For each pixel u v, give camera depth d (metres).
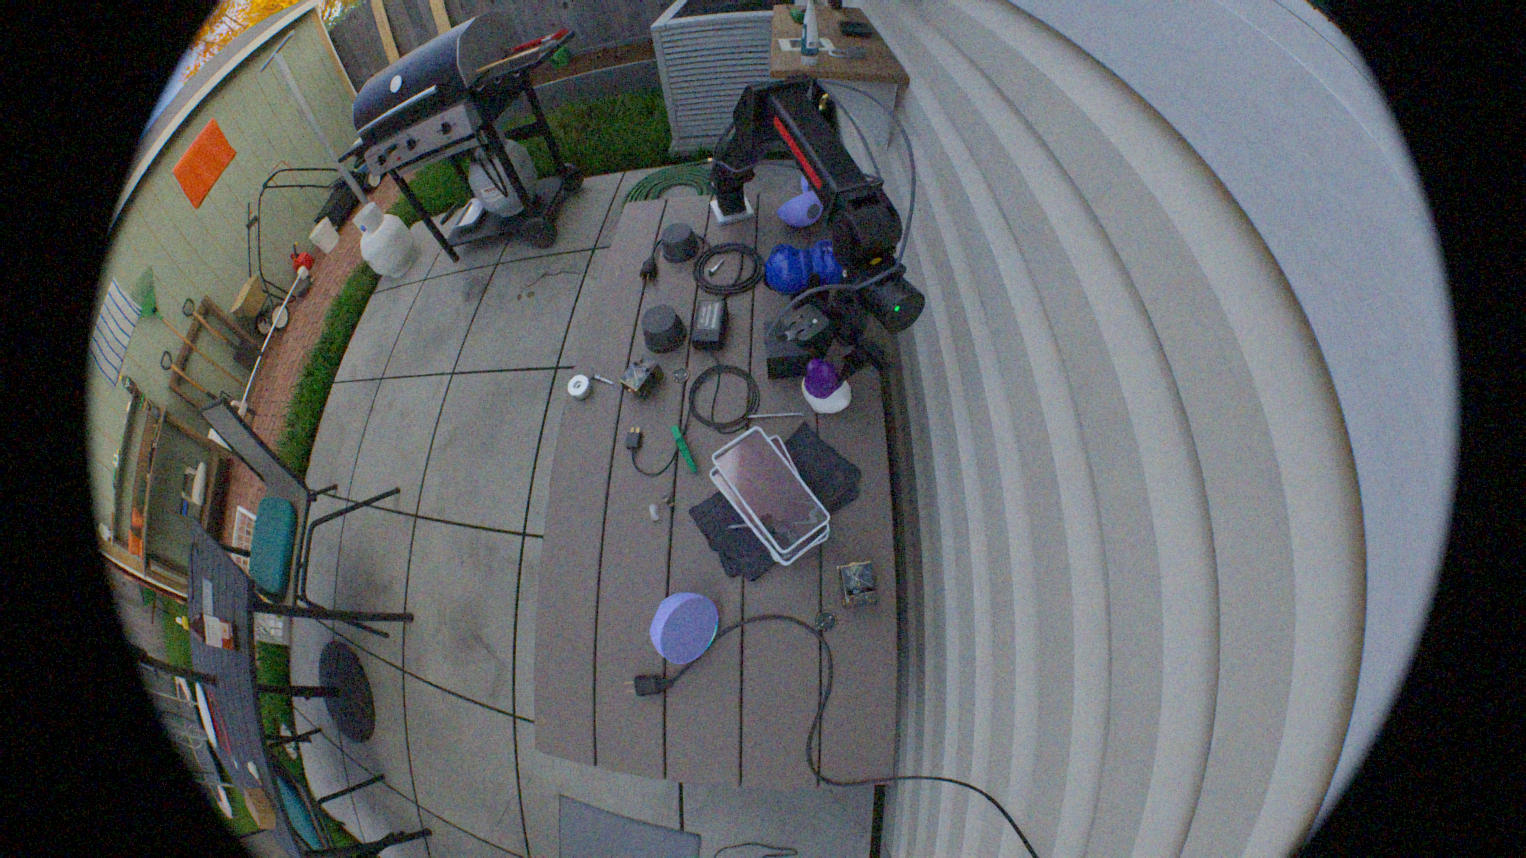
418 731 0.842
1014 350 0.426
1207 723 0.111
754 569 0.573
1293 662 0.061
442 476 1.255
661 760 0.463
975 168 0.487
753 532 0.596
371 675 0.905
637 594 0.571
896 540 1.032
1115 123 0.206
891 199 0.952
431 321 1.573
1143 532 0.218
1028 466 0.396
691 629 0.504
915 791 0.571
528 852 0.690
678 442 0.635
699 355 0.736
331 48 1.315
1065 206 0.306
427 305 1.621
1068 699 0.260
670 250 0.809
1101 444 0.277
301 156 1.623
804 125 0.449
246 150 0.919
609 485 0.648
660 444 0.669
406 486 1.236
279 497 0.783
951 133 0.540
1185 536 0.180
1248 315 0.128
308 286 1.829
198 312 0.874
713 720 0.492
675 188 1.824
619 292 0.807
